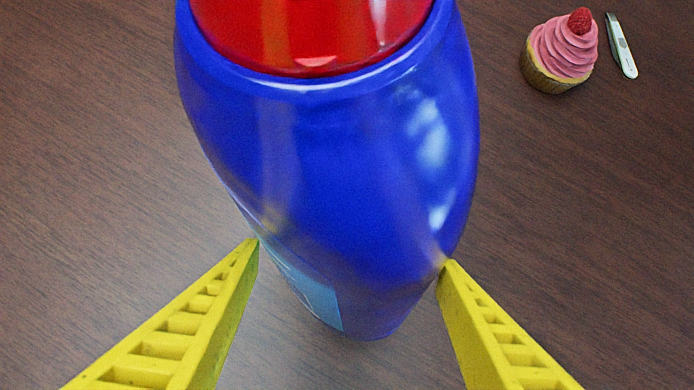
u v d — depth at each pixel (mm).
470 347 105
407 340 331
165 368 77
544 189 383
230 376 309
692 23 477
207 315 95
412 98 74
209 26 66
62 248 323
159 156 354
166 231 336
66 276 317
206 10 63
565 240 371
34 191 333
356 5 58
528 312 348
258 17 59
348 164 76
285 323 325
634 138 413
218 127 78
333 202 80
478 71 414
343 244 88
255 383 310
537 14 447
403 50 69
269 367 314
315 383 314
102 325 309
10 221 324
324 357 321
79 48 376
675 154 413
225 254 336
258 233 116
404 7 63
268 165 78
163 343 84
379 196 80
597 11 460
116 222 333
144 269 325
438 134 79
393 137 75
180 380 74
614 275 366
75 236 326
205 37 72
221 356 99
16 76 361
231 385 308
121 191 341
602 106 420
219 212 345
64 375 296
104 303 314
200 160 356
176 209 342
